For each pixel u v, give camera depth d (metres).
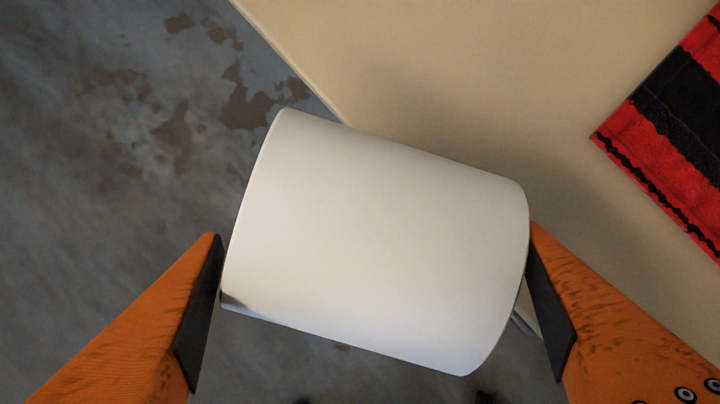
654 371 0.111
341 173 0.144
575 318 0.126
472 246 0.144
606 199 0.296
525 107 0.292
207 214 1.025
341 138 0.154
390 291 0.143
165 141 1.013
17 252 1.021
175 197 1.022
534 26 0.290
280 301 0.147
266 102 1.013
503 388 1.058
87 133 1.011
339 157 0.147
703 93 0.290
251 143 1.019
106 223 1.022
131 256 1.026
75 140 1.011
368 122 0.291
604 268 0.299
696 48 0.289
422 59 0.290
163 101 1.011
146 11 1.001
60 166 1.013
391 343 0.153
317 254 0.140
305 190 0.141
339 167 0.145
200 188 1.022
